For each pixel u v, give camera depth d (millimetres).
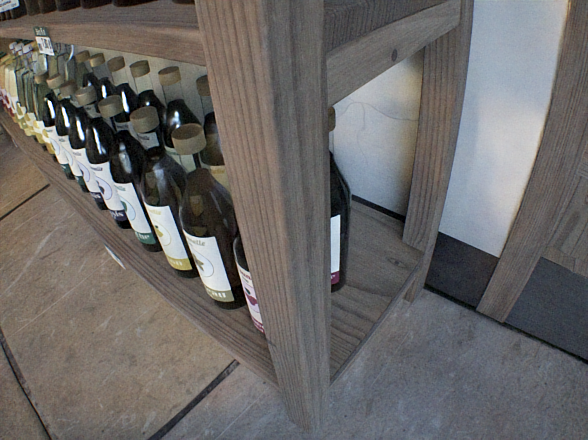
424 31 283
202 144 375
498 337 577
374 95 545
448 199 556
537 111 391
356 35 202
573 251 663
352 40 208
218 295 488
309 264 255
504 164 461
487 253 556
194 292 546
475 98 441
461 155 501
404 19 248
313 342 322
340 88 214
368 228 621
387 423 494
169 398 547
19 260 803
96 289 731
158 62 868
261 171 201
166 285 559
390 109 540
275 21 149
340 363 445
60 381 559
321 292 291
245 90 174
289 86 173
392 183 615
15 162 1197
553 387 477
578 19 291
